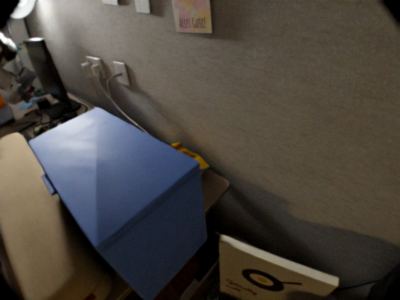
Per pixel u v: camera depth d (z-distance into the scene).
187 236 0.358
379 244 0.378
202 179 0.577
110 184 0.279
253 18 0.332
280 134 0.419
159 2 0.444
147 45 0.552
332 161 0.370
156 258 0.306
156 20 0.480
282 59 0.338
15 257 0.311
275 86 0.372
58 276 0.290
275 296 0.418
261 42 0.346
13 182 0.466
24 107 1.113
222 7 0.357
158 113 0.699
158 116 0.709
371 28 0.230
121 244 0.234
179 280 1.036
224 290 0.545
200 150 0.644
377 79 0.257
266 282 0.393
